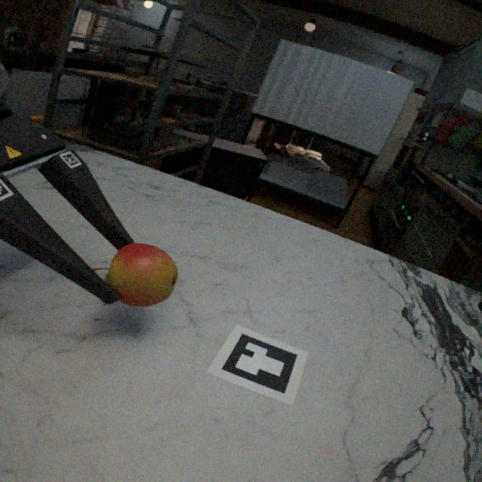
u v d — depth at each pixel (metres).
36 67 3.462
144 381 0.277
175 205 0.637
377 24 4.179
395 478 0.238
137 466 0.203
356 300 0.511
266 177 3.086
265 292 0.462
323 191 3.254
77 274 0.242
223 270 0.482
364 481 0.231
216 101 4.150
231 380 0.308
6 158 0.219
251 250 0.561
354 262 0.639
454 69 2.387
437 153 2.363
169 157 2.084
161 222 0.559
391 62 6.603
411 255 1.753
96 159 0.751
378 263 0.671
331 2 4.143
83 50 4.538
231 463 0.226
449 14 2.960
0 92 0.252
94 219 0.298
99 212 0.294
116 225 0.302
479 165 2.271
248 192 2.261
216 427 0.255
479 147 2.204
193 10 0.817
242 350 0.349
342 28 5.497
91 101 1.264
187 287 0.422
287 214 2.995
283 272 0.526
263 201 3.124
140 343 0.317
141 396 0.262
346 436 0.275
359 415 0.303
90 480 0.181
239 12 6.554
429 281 0.668
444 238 1.503
